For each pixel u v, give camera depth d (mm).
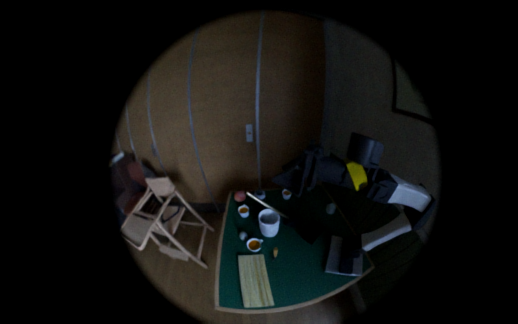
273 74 627
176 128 682
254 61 536
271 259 373
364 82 412
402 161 310
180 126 687
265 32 359
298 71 626
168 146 740
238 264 336
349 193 787
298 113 842
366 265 268
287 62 571
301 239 463
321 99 784
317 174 199
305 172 186
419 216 96
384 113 365
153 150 688
